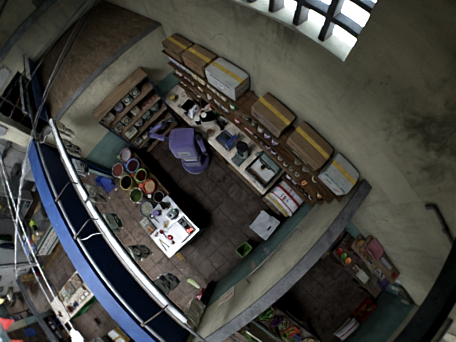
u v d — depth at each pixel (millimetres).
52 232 3567
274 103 1881
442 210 835
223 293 2580
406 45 507
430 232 1061
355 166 1632
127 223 4085
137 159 3740
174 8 1726
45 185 1658
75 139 2646
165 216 3210
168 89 3638
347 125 1355
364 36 679
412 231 1323
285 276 1514
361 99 1044
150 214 3206
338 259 2904
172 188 4163
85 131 2728
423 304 294
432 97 552
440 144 648
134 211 4127
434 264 1139
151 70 2934
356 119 1220
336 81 1119
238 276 2839
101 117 2532
